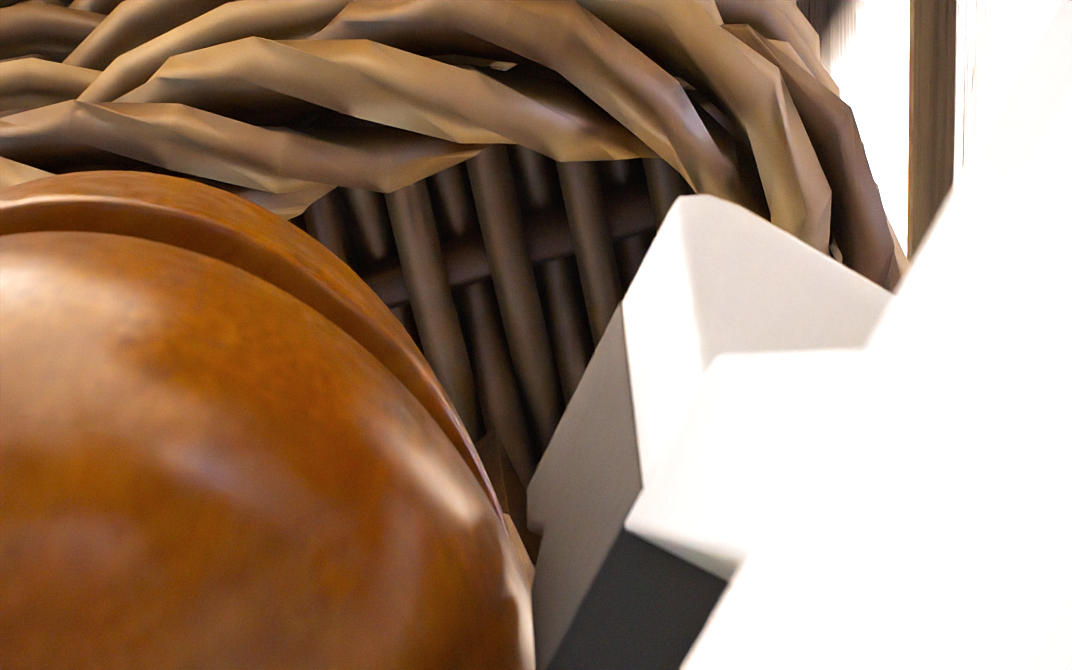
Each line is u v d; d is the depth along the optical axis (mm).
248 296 104
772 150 200
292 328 103
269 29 203
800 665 50
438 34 195
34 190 128
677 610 96
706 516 83
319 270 125
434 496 99
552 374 266
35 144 197
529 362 262
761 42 205
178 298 99
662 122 195
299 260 124
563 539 102
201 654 89
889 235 207
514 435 266
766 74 198
